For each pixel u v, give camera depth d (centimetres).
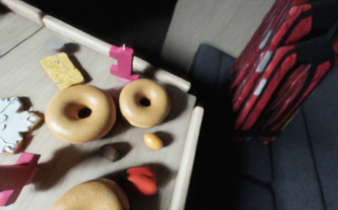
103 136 21.7
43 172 17.8
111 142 21.7
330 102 53.8
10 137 17.7
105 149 19.6
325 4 35.3
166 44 98.2
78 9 123.6
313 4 35.0
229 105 60.7
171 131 25.6
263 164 59.9
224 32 78.8
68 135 17.2
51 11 113.9
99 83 25.2
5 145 17.1
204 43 88.5
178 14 78.3
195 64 76.6
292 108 53.8
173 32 88.7
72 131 17.3
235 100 53.5
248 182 54.9
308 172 51.4
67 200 14.5
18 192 15.2
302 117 61.4
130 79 25.5
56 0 120.3
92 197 15.2
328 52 41.8
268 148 65.1
